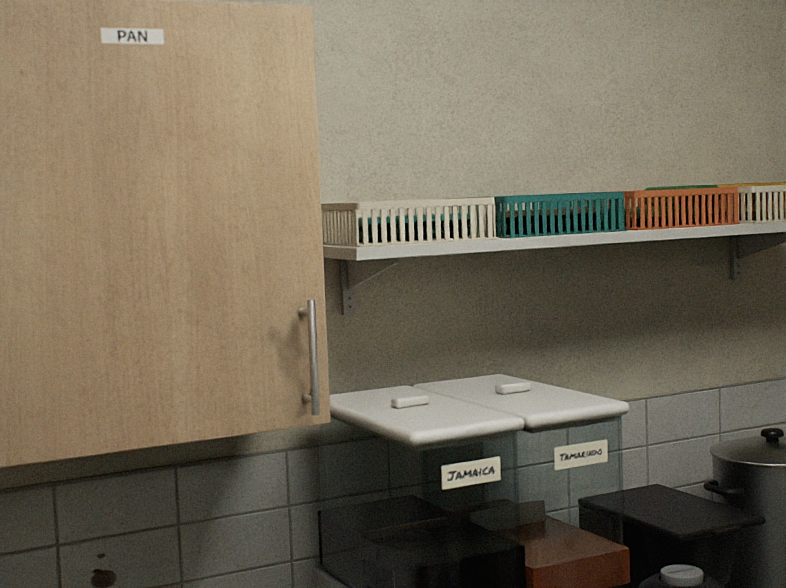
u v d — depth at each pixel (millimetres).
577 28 2256
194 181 1612
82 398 1558
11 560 1817
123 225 1570
